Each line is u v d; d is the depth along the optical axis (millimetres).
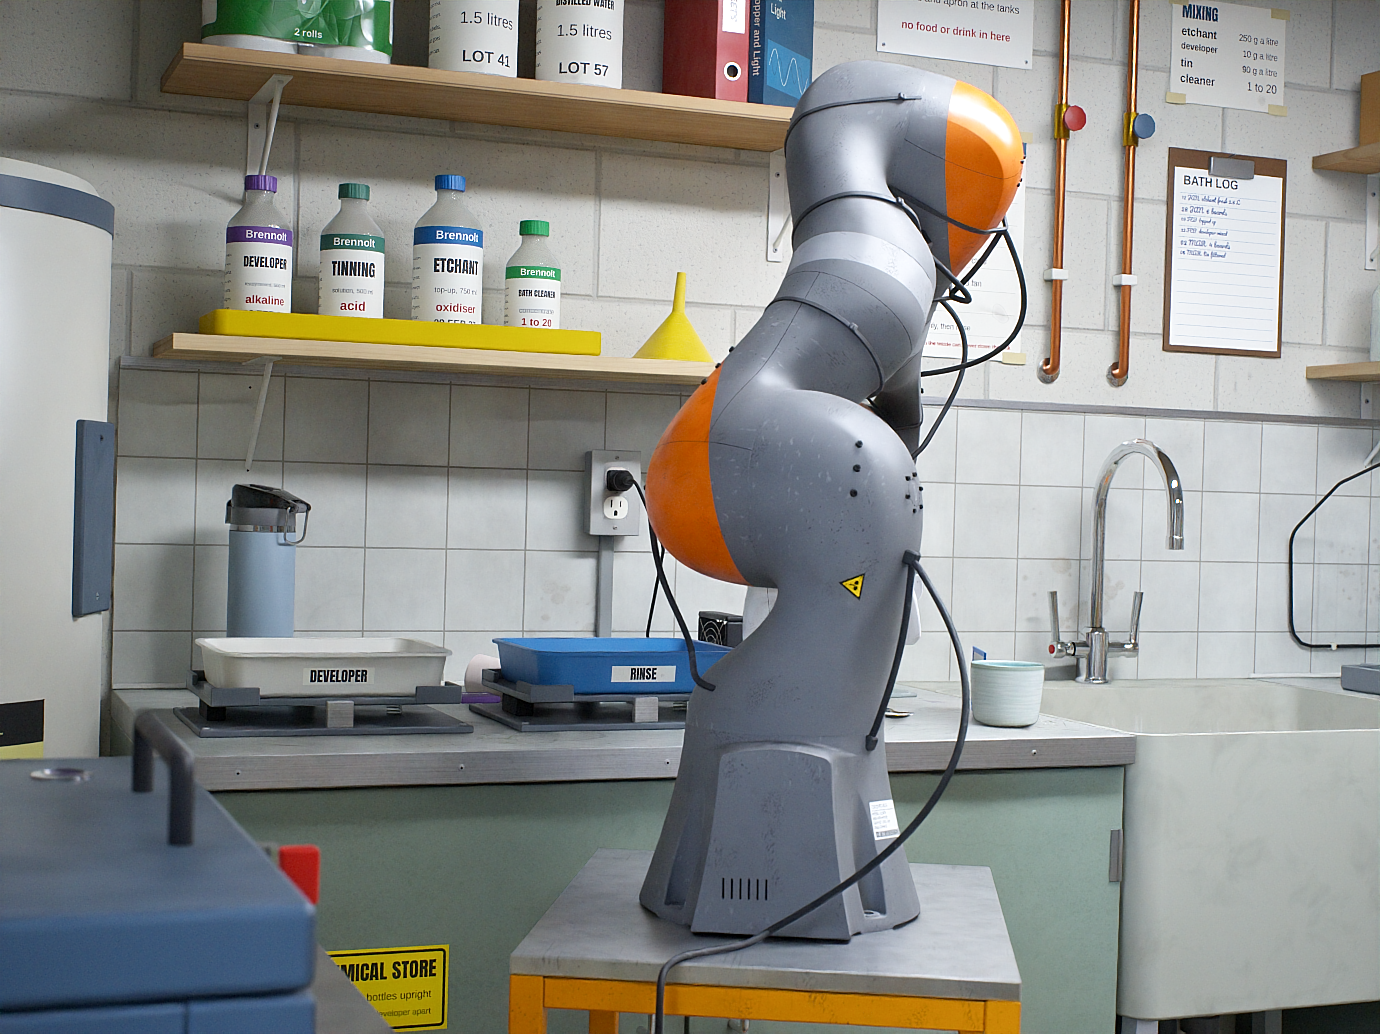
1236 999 2335
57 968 710
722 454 1640
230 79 2346
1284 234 3063
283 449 2499
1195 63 2999
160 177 2442
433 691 2090
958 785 2187
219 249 2471
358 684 2067
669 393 2690
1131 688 2842
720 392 1694
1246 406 3051
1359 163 3027
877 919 1609
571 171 2639
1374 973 2409
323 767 1907
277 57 2274
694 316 2709
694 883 1614
